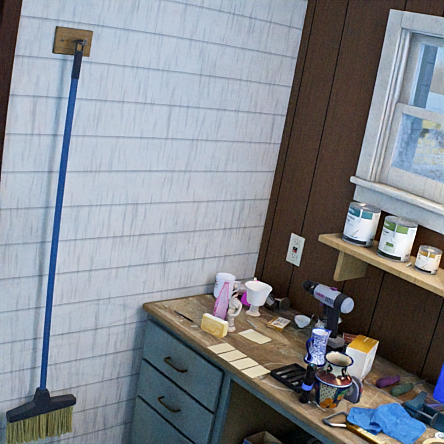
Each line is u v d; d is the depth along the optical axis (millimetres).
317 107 2436
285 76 2487
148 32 2029
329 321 2167
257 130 2482
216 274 2513
